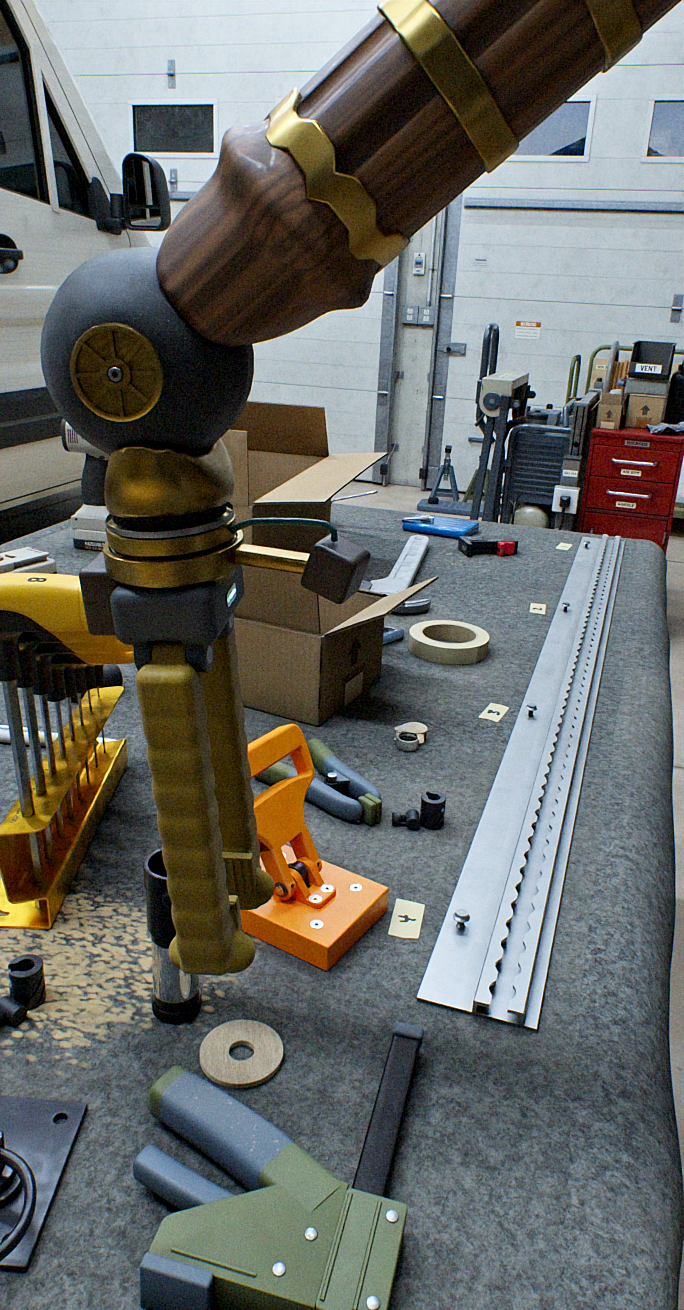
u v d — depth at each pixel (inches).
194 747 18.12
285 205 13.97
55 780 29.74
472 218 218.43
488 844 33.54
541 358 223.94
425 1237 19.71
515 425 139.86
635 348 139.75
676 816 96.52
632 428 136.34
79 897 29.78
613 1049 24.87
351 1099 22.95
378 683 46.85
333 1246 18.41
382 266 15.51
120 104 236.32
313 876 29.13
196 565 17.16
